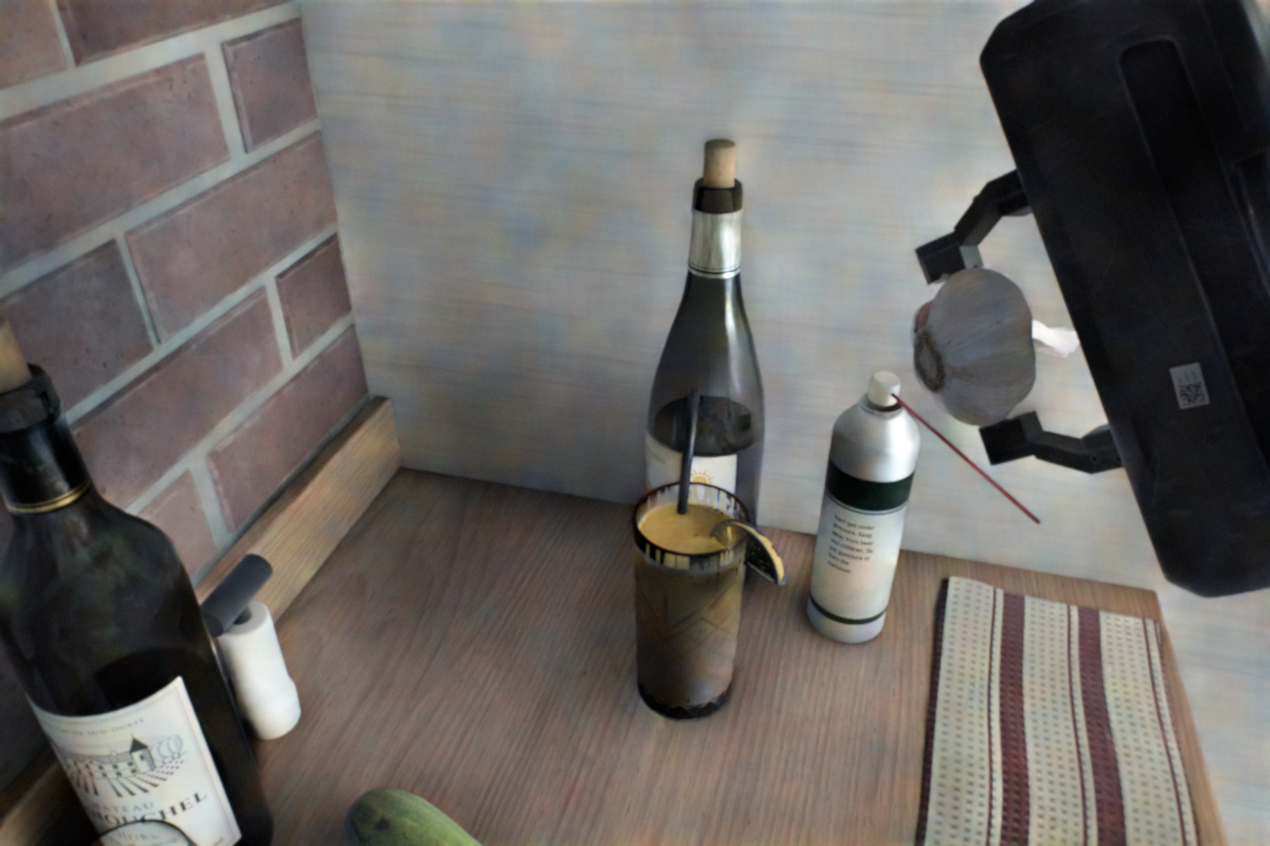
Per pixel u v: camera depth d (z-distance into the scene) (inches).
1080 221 11.98
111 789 16.65
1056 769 21.94
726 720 23.24
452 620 26.06
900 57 21.47
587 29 22.90
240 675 21.55
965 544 28.12
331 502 27.90
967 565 28.00
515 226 26.26
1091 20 11.47
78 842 19.80
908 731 22.98
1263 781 30.07
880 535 23.20
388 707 23.55
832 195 23.55
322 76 25.32
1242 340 11.17
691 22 22.21
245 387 24.24
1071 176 11.96
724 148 20.71
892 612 26.36
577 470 30.40
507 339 28.36
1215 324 11.28
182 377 21.88
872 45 21.48
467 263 27.30
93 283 19.00
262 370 24.85
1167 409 11.71
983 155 22.14
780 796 21.46
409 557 28.23
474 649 25.17
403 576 27.54
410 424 31.16
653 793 21.52
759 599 26.78
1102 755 22.27
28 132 17.03
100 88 18.56
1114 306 11.90
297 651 25.10
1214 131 10.90
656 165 24.29
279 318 25.49
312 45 24.92
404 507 30.24
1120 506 26.13
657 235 25.32
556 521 29.67
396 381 30.33
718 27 22.11
